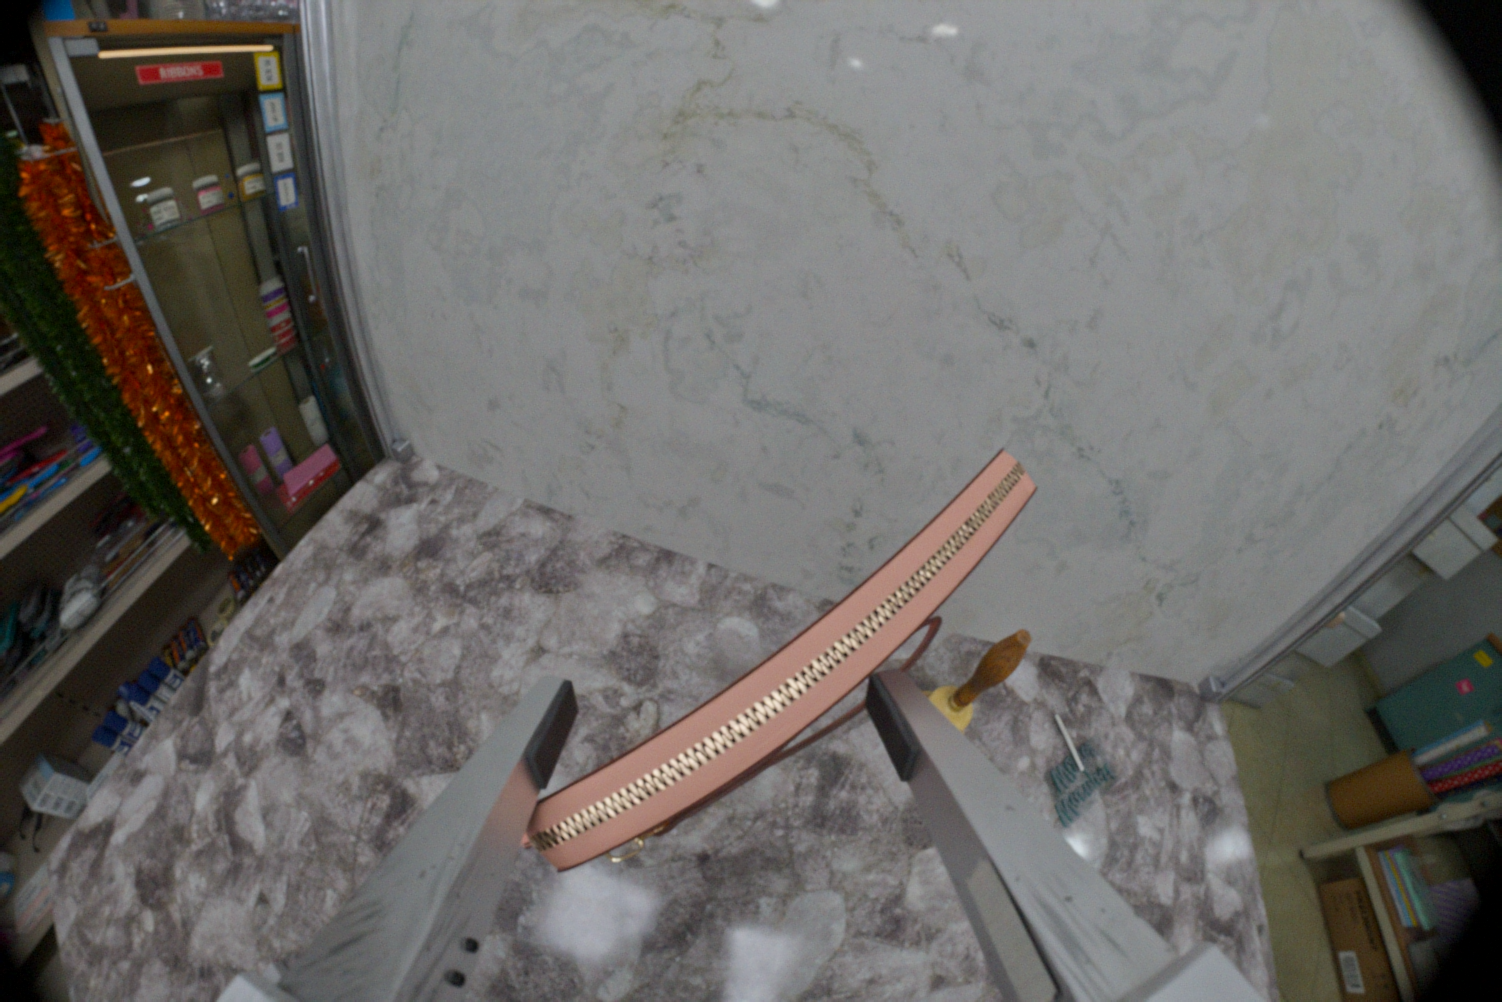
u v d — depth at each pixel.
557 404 0.398
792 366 0.301
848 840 0.258
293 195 0.415
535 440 0.441
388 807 0.219
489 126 0.224
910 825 0.264
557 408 0.401
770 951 0.187
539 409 0.410
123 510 0.373
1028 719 0.326
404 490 0.506
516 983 0.140
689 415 0.357
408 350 0.426
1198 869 0.145
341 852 0.170
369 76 0.183
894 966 0.168
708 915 0.210
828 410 0.313
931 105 0.153
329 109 0.201
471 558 0.437
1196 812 0.191
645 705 0.343
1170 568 0.258
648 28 0.157
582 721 0.324
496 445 0.472
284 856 0.141
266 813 0.160
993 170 0.165
